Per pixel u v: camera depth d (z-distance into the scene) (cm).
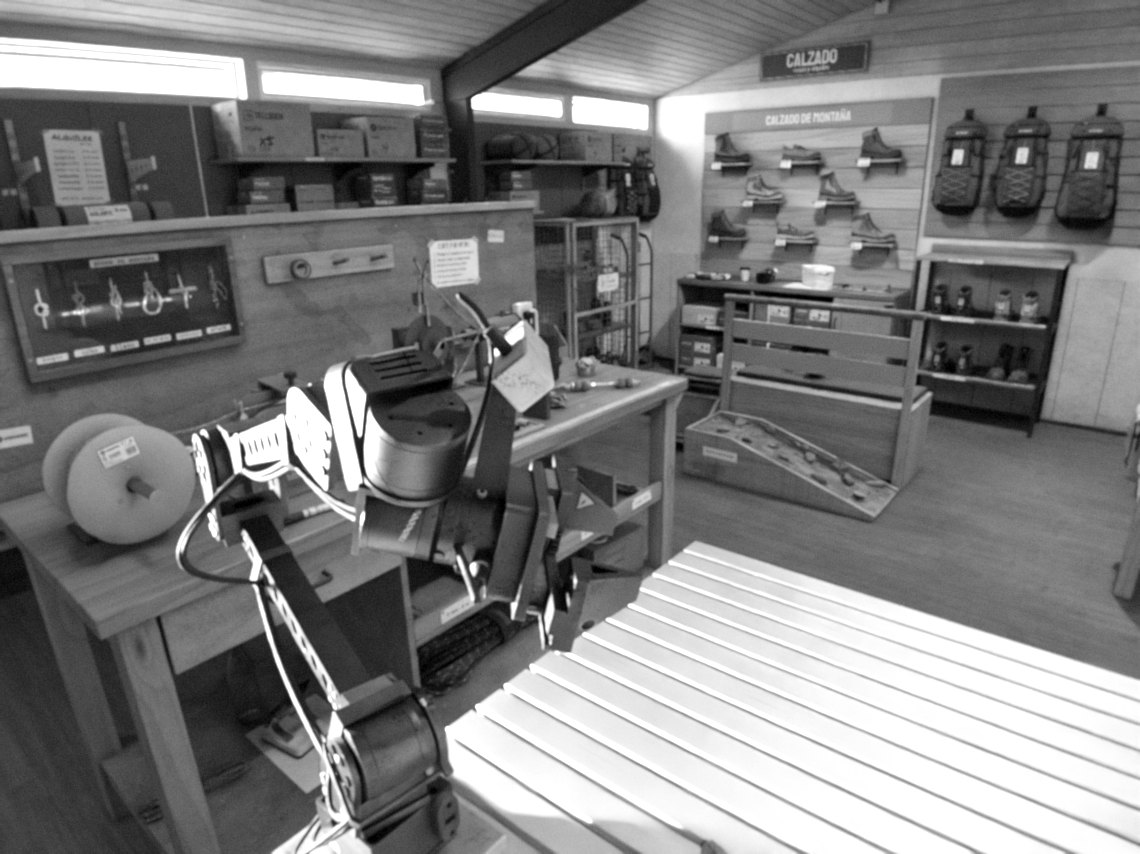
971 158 434.8
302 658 210.2
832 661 96.3
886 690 90.2
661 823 73.4
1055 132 414.8
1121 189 401.5
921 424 370.2
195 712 187.8
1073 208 402.2
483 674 202.4
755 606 109.4
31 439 152.9
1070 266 430.0
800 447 377.5
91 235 153.5
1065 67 404.2
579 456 264.4
